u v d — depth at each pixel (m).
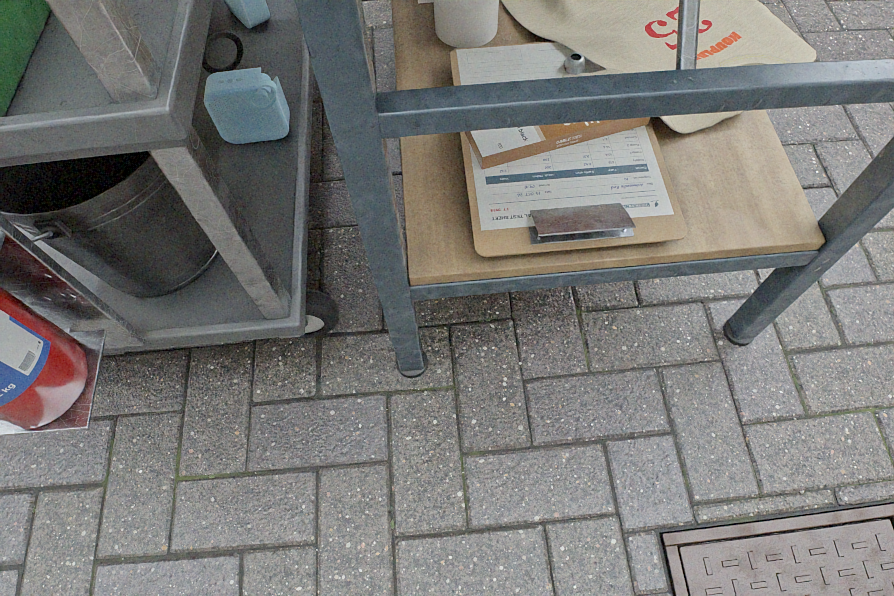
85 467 0.803
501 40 0.782
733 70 0.417
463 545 0.747
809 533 0.743
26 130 0.378
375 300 0.914
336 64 0.358
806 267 0.668
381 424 0.823
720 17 0.791
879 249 0.938
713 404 0.826
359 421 0.826
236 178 0.815
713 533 0.745
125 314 0.720
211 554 0.751
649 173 0.646
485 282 0.633
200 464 0.803
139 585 0.731
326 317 0.822
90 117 0.377
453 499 0.774
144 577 0.735
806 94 0.419
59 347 0.545
